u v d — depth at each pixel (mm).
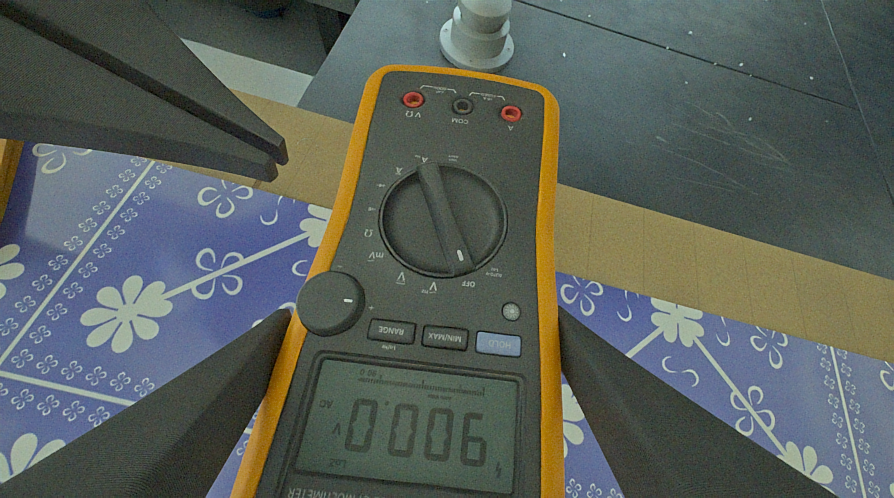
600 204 248
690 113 325
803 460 199
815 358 226
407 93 134
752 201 293
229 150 93
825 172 323
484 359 93
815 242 287
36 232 180
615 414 72
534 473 83
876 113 375
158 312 175
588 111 303
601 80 322
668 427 65
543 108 134
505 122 130
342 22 383
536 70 313
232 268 189
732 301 234
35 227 181
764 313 235
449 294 100
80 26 85
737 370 214
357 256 103
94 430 59
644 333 214
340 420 86
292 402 85
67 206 188
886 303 256
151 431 59
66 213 186
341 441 84
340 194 113
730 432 64
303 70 453
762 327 230
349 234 106
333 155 228
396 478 82
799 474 56
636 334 212
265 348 87
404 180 115
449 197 110
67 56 82
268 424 83
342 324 90
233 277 187
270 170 101
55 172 194
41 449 147
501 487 83
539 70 314
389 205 112
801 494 53
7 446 146
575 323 101
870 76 402
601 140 292
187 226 194
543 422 88
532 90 138
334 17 373
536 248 109
